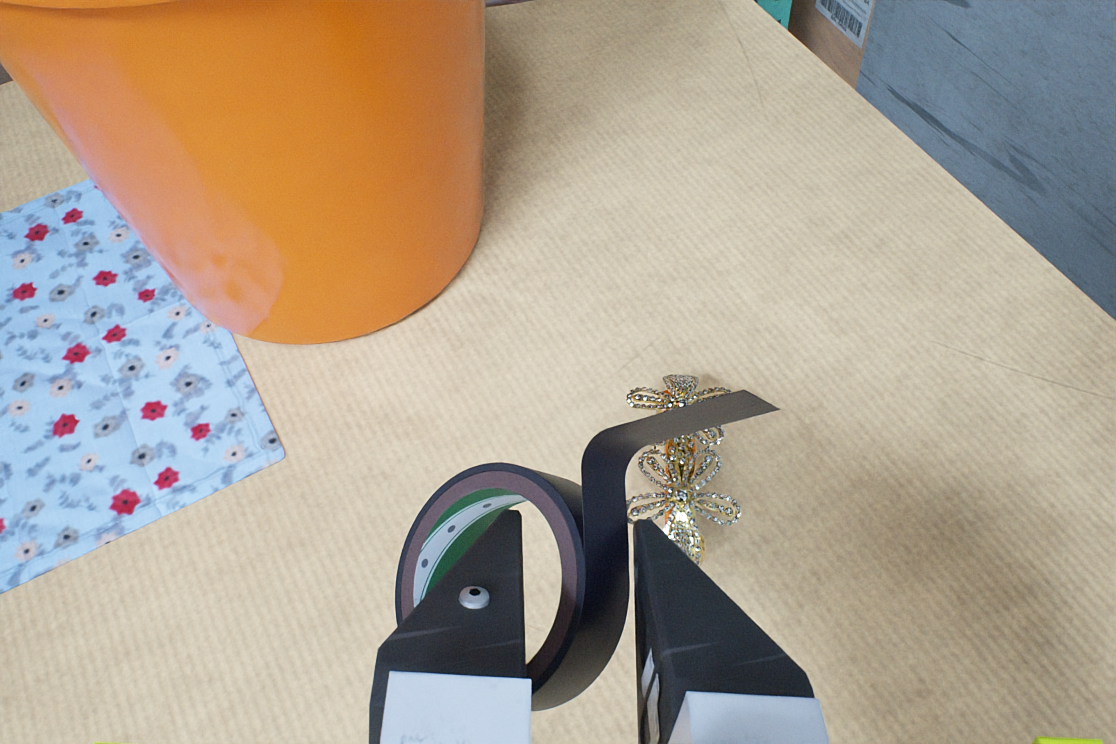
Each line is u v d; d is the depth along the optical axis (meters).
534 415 0.522
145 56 0.363
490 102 0.665
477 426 0.520
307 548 0.484
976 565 0.465
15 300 0.581
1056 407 0.512
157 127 0.397
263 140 0.408
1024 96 1.036
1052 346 0.534
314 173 0.433
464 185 0.524
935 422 0.510
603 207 0.606
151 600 0.471
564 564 0.211
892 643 0.446
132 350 0.556
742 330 0.548
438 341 0.552
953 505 0.483
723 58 0.682
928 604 0.455
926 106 1.176
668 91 0.664
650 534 0.221
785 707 0.165
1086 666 0.436
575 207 0.607
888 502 0.485
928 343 0.538
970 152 1.144
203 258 0.480
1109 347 0.532
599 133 0.643
